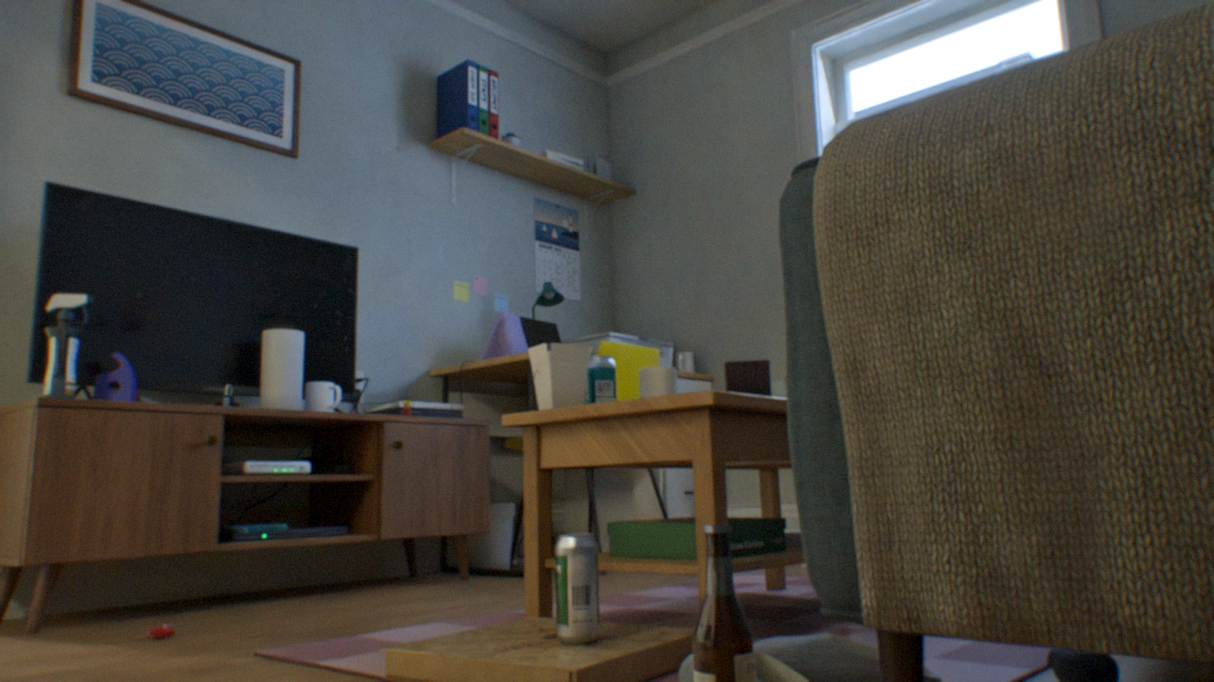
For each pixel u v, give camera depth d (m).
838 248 0.773
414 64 3.508
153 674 1.450
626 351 3.187
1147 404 0.598
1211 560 0.565
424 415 2.868
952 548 0.667
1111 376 0.614
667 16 4.096
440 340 3.412
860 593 0.727
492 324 3.620
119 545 2.079
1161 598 0.579
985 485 0.657
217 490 2.261
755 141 3.746
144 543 2.119
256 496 2.793
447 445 2.813
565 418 1.647
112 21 2.663
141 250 2.419
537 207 3.907
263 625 1.974
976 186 0.697
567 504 3.708
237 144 2.910
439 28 3.632
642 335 4.056
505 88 3.867
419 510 2.701
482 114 3.448
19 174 2.436
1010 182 0.680
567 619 1.299
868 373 0.740
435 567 3.226
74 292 2.283
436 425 2.792
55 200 2.282
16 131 2.446
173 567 2.569
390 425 2.666
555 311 3.905
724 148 3.854
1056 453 0.632
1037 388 0.644
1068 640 0.614
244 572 2.717
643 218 4.132
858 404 0.741
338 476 2.542
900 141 0.759
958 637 0.665
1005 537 0.644
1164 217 0.608
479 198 3.664
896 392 0.717
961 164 0.710
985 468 0.658
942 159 0.723
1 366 2.343
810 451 0.811
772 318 3.591
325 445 2.702
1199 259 0.591
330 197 3.140
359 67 3.311
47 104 2.512
